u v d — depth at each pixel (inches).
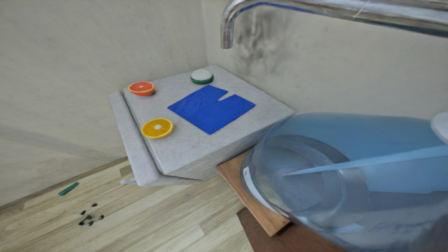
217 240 30.39
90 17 14.43
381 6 2.55
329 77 11.21
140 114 15.34
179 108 15.65
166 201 35.79
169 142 12.72
